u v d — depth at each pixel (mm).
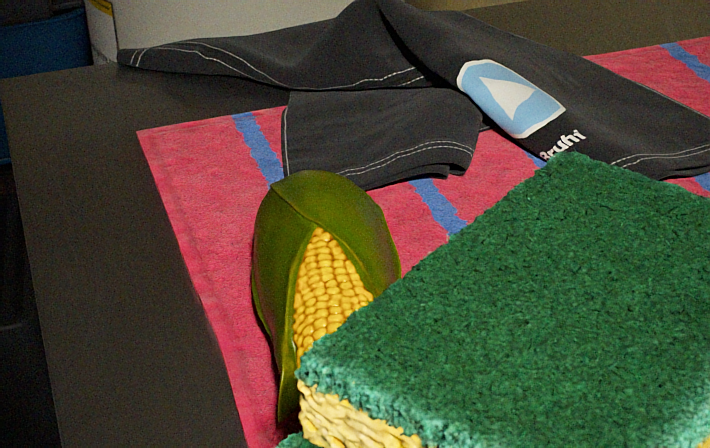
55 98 718
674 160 617
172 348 514
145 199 618
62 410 482
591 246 328
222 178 626
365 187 608
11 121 694
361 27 692
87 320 532
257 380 488
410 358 289
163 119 693
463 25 787
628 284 313
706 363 286
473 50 669
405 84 694
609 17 807
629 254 325
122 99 716
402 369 285
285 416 439
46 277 561
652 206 345
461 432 267
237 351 504
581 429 267
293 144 651
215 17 1467
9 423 1650
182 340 519
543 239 332
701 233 333
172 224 589
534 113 633
